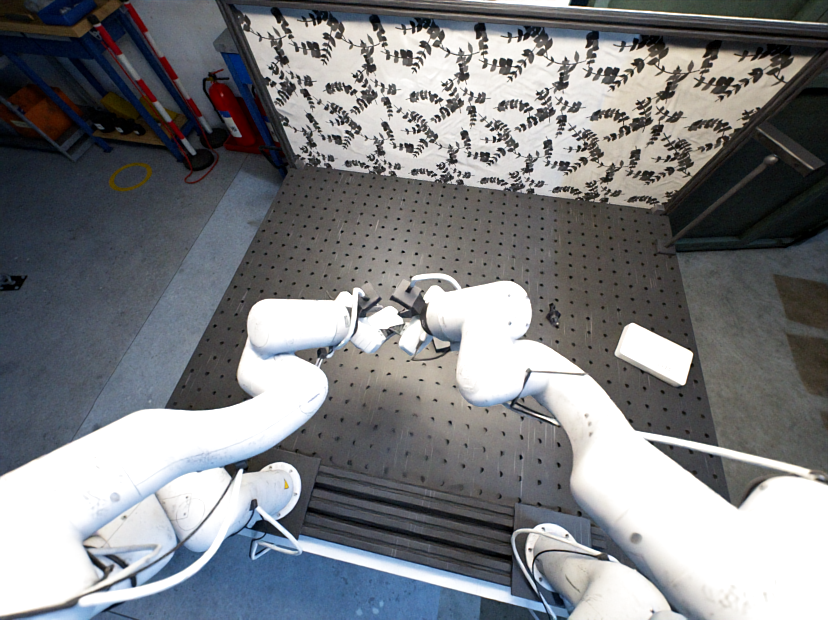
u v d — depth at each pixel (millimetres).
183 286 1908
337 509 735
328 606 1238
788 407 1543
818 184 1493
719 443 1476
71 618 219
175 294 1884
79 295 1891
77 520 251
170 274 1948
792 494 215
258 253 1117
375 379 910
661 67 792
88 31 1707
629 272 1058
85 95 2432
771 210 1671
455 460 813
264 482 621
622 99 873
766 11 882
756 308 1783
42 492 241
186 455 305
